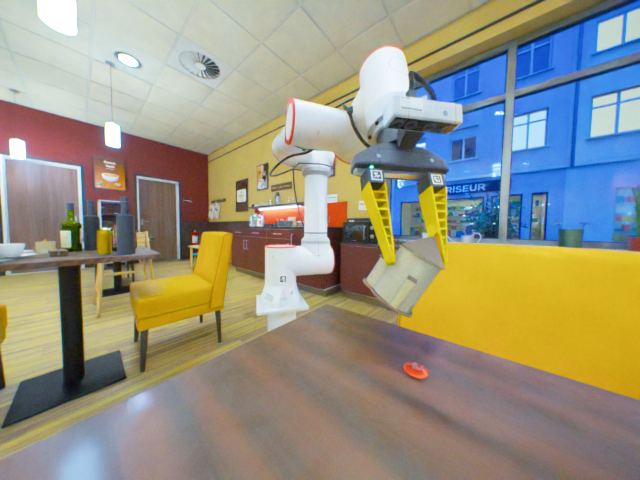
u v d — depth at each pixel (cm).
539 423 16.5
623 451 14.5
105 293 262.3
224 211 537.4
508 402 18.5
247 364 23.2
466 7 191.3
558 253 53.6
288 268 72.2
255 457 13.8
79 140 408.5
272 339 28.5
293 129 35.7
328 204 311.7
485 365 23.6
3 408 98.2
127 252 108.8
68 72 279.7
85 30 218.7
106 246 107.6
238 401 18.3
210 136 472.7
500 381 21.1
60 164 391.7
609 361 45.8
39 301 235.3
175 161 534.4
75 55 251.1
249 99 333.2
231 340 159.6
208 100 337.3
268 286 72.4
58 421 92.1
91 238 125.1
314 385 20.2
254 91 313.4
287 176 372.4
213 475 12.8
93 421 16.2
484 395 19.3
